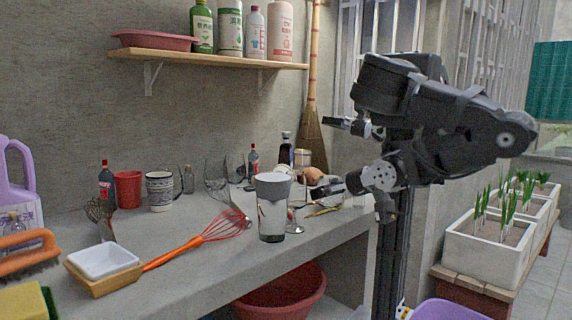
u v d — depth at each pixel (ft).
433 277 5.812
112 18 3.244
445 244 5.346
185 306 1.985
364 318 3.446
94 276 1.869
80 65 3.115
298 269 4.443
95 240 2.650
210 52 3.663
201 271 2.242
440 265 5.492
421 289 5.465
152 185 3.202
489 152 1.677
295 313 3.587
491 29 5.587
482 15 5.721
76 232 2.785
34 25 2.827
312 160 5.426
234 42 3.795
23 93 2.847
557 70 14.458
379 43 6.802
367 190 2.276
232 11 3.721
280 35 4.298
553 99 14.659
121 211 3.275
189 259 2.395
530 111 15.294
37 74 2.895
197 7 3.488
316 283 4.094
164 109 3.764
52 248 2.232
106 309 1.836
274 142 5.074
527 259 5.432
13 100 2.806
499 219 6.018
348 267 4.101
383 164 2.131
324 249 2.938
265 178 2.599
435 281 5.929
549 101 14.814
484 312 5.088
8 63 2.746
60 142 3.098
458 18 4.785
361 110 3.399
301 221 3.131
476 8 5.444
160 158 3.821
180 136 3.955
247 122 4.642
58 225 2.914
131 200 3.307
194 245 2.479
